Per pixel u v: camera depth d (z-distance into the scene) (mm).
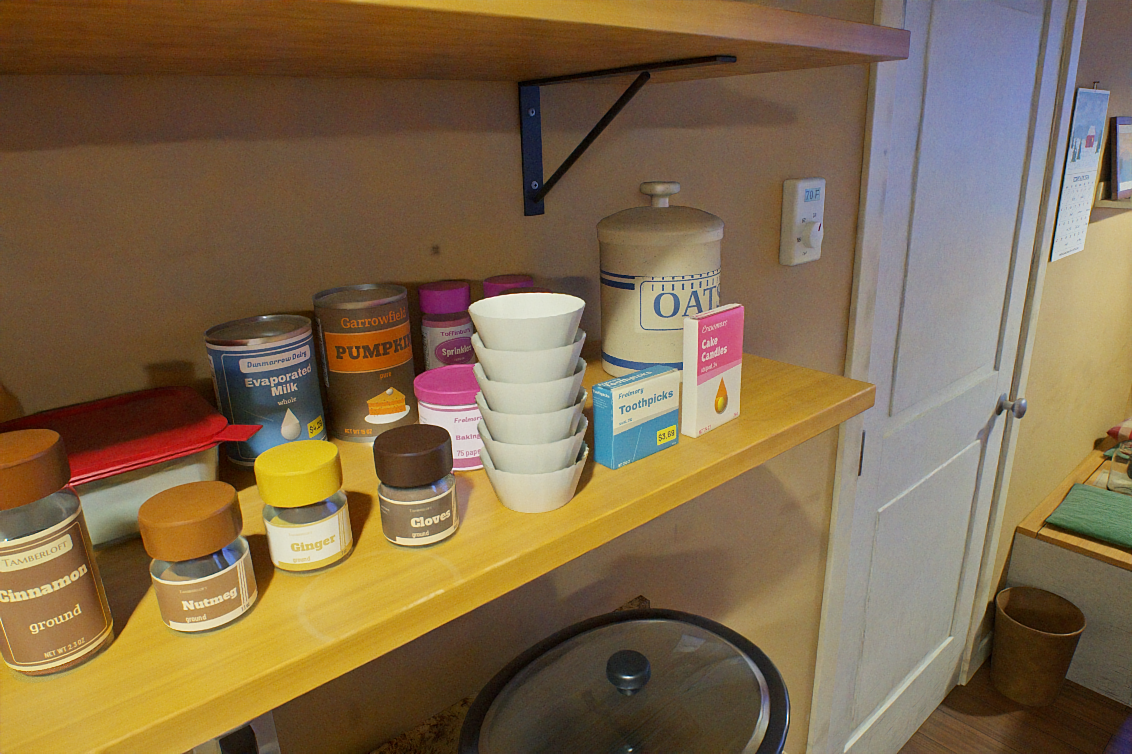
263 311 578
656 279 641
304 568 387
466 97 655
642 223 634
